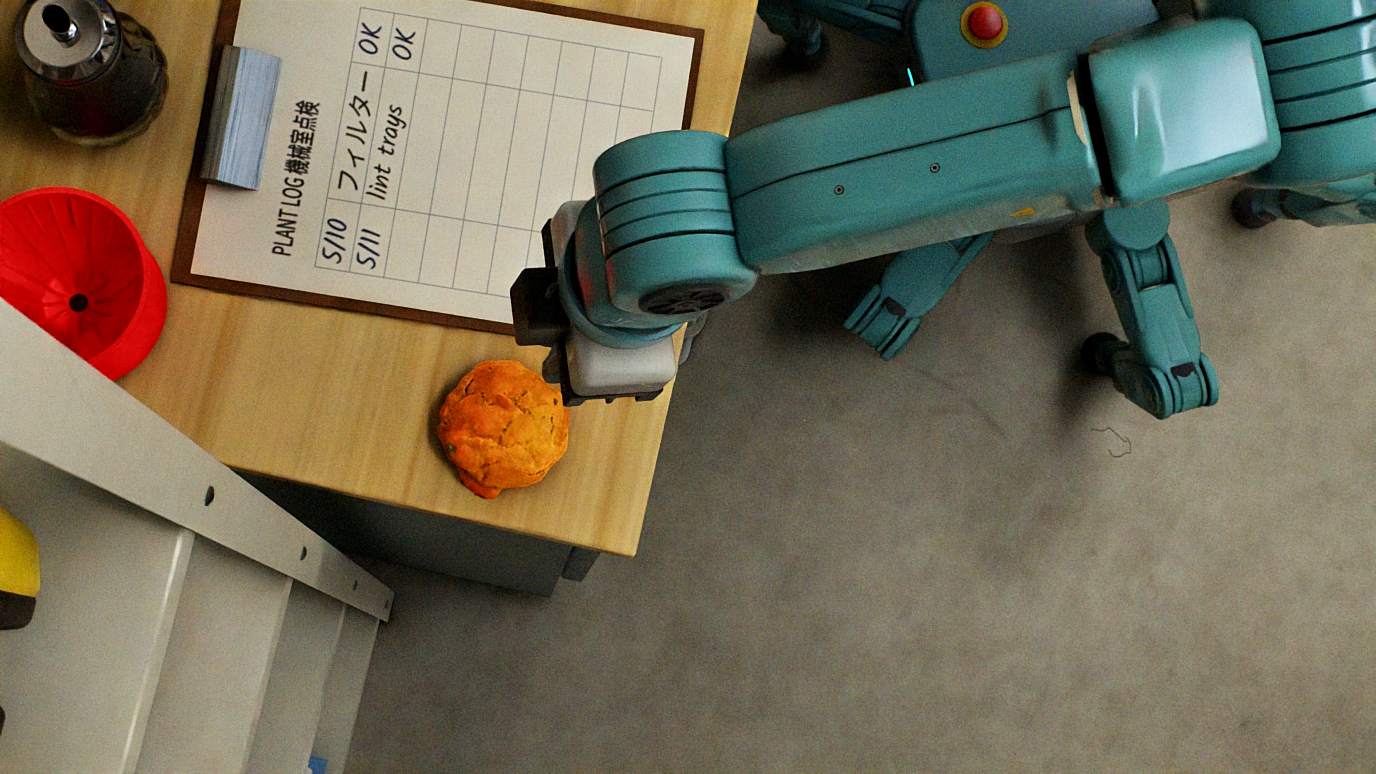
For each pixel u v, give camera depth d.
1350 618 2.193
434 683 2.104
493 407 1.265
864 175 0.838
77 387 0.584
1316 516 2.206
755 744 2.122
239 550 0.965
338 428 1.284
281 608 1.203
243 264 1.290
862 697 2.138
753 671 2.132
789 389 2.177
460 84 1.318
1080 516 2.184
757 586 2.145
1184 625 2.177
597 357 0.978
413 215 1.304
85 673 0.814
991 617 2.161
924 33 1.964
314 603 1.593
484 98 1.318
